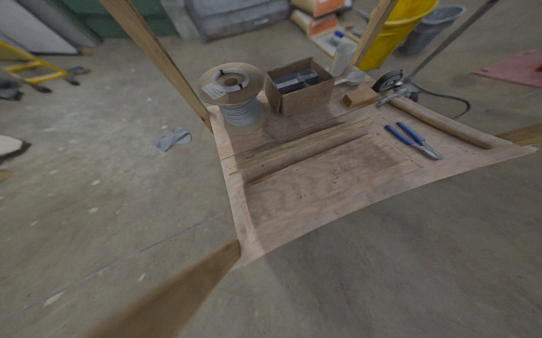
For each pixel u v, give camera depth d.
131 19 0.329
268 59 1.352
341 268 0.525
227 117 0.487
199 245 0.591
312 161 0.408
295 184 0.375
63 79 1.242
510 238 0.570
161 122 0.994
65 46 1.365
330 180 0.375
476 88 0.915
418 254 0.543
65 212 0.715
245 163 0.420
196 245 0.592
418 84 0.987
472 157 0.404
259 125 0.517
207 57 1.432
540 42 1.025
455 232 0.575
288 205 0.348
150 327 0.115
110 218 0.682
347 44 0.594
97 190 0.757
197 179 0.748
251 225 0.331
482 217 0.598
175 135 0.896
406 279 0.513
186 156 0.832
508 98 0.859
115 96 1.149
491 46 1.068
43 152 0.894
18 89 1.168
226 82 0.436
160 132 0.945
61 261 0.622
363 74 0.581
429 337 0.466
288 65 0.547
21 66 1.273
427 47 1.162
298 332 0.466
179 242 0.604
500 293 0.509
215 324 0.487
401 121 0.466
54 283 0.592
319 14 1.351
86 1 1.414
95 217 0.691
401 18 1.041
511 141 0.419
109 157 0.859
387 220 0.594
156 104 1.096
